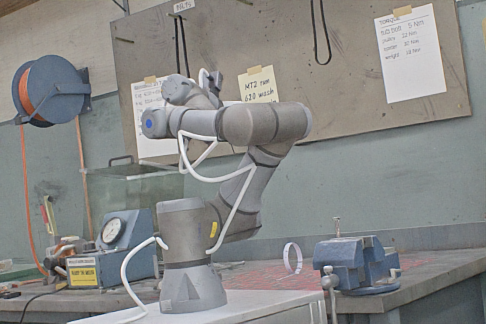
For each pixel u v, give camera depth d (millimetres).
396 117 2359
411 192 2362
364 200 2467
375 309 1624
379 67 2383
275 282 2052
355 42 2430
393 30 2344
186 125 1524
